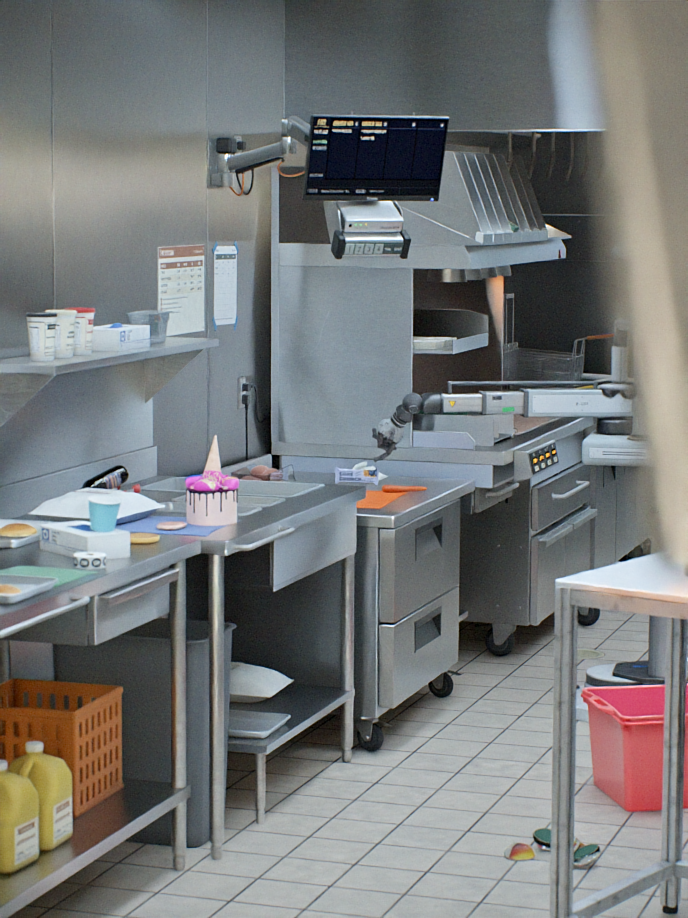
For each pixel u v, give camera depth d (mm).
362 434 8286
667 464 567
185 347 7009
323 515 6777
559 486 9031
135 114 7222
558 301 11383
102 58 6967
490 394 7776
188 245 7687
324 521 6877
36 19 6528
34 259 6583
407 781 7015
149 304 7395
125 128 7153
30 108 6516
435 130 7107
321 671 7338
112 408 7074
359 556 7250
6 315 6430
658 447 569
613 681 7844
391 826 6518
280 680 7123
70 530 5712
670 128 580
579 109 8152
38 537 5938
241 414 8237
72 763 5720
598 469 9664
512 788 6939
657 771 6671
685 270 576
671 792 5697
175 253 7572
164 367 7277
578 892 5914
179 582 5977
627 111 573
